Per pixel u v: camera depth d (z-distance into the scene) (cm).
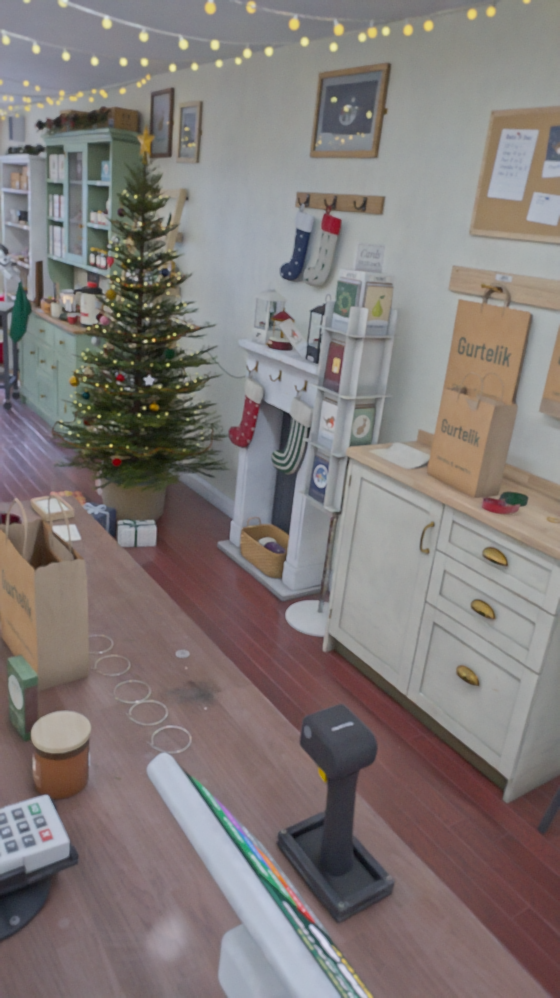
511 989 77.6
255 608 331.4
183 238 440.0
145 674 123.1
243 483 371.8
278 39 325.0
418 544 250.2
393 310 275.6
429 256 277.6
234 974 55.6
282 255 357.1
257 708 117.8
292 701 269.6
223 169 393.1
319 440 297.5
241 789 100.6
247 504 376.1
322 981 43.7
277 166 352.0
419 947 81.0
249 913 48.1
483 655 231.4
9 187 631.2
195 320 439.4
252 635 309.6
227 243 398.5
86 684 118.9
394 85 282.3
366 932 82.1
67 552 117.9
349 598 286.2
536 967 179.7
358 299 268.5
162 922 80.6
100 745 105.8
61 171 539.7
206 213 413.6
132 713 113.3
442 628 245.3
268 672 285.4
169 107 430.6
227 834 54.1
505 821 224.5
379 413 288.9
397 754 248.2
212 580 352.5
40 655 113.9
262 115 357.3
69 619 115.5
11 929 77.3
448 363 269.6
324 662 296.1
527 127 233.6
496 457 232.4
